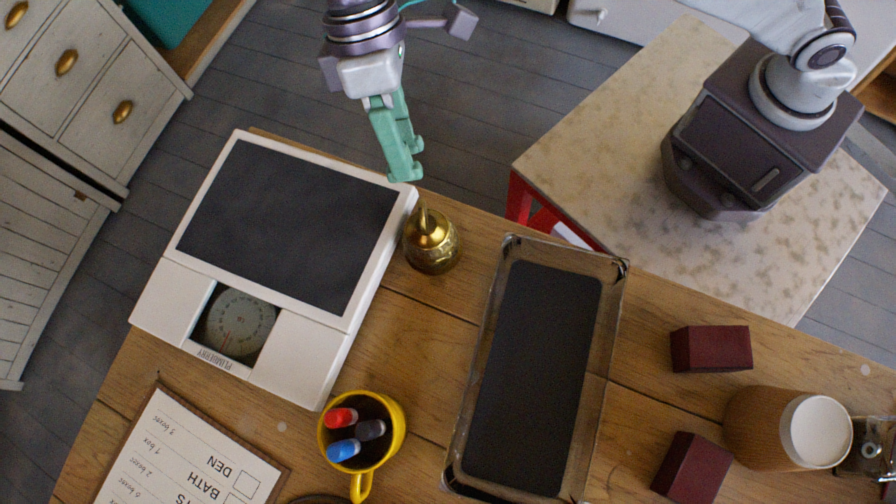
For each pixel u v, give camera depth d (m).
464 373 0.556
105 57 1.337
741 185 0.704
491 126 1.623
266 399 0.560
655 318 0.562
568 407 0.532
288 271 0.557
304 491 0.525
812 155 0.575
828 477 0.489
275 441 0.544
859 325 1.333
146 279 1.528
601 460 0.517
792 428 0.413
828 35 0.437
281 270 0.558
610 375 0.545
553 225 1.263
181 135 1.699
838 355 0.531
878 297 1.354
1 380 1.340
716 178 0.745
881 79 1.526
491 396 0.541
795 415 0.416
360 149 1.627
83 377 1.435
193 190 1.621
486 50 1.725
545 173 0.826
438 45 1.746
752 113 0.599
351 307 0.540
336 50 0.363
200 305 0.553
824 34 0.440
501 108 1.643
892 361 1.289
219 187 0.599
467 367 0.558
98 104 1.381
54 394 1.422
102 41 1.303
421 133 1.631
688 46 0.894
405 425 0.510
